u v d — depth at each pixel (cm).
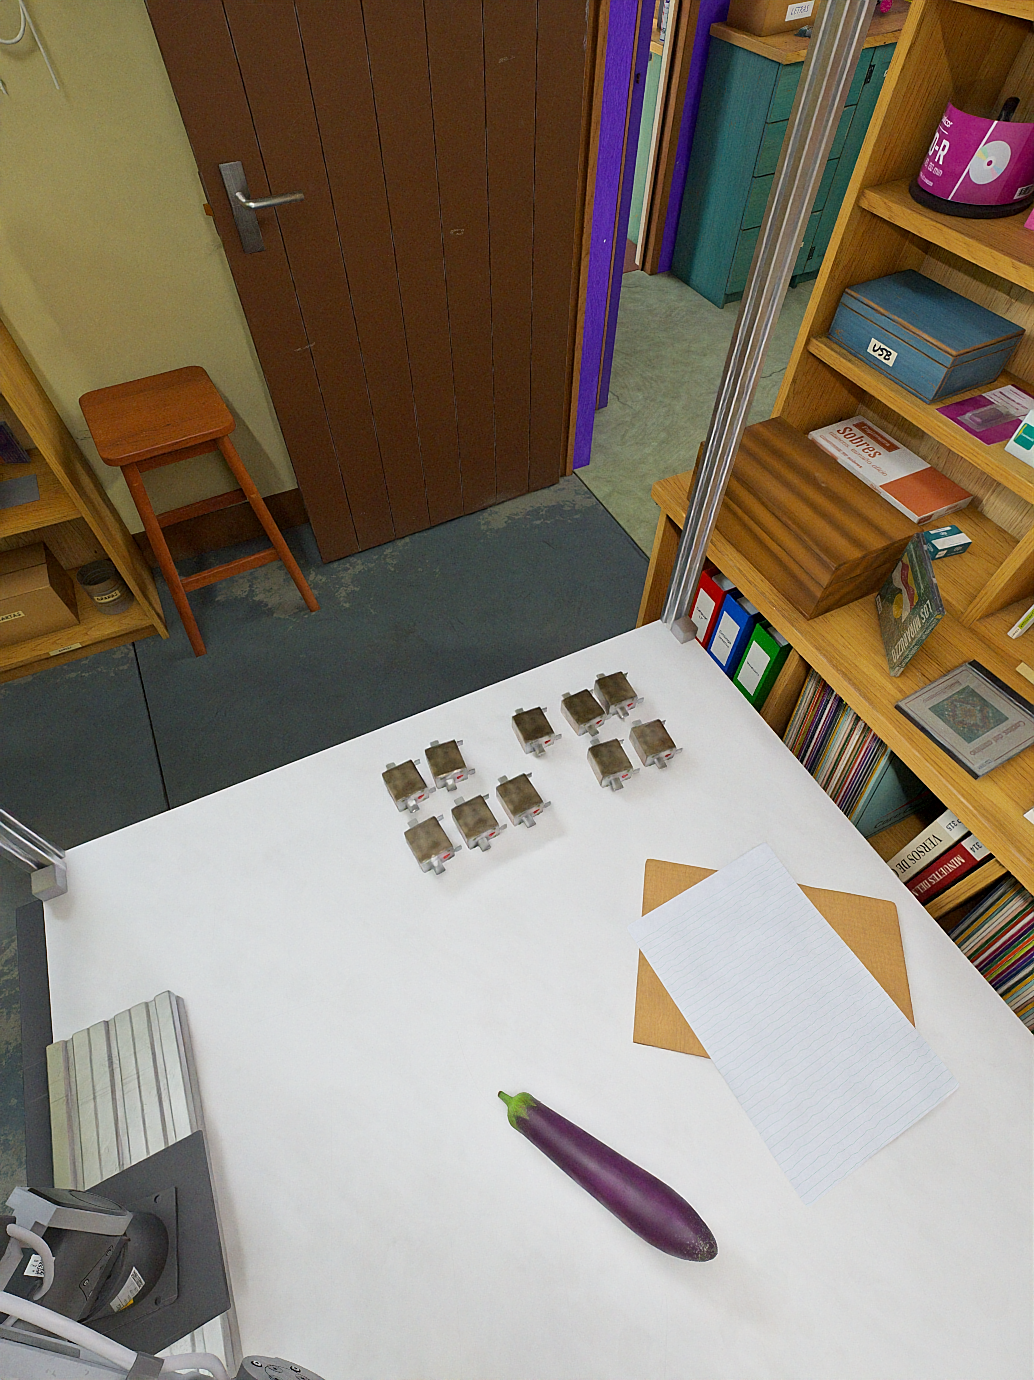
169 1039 72.0
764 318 70.9
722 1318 62.5
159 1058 71.7
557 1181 68.1
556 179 169.6
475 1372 60.6
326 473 197.1
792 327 308.1
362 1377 60.5
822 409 118.0
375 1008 77.3
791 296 324.6
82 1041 72.1
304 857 87.7
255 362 189.8
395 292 170.3
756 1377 60.4
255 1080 73.3
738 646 124.1
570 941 81.4
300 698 191.3
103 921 83.3
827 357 102.8
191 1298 60.0
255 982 79.0
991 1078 73.3
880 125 84.2
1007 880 87.4
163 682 194.9
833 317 103.5
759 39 256.8
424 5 135.5
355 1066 74.0
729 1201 67.2
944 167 82.6
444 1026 76.1
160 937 82.1
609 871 86.3
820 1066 73.2
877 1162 69.0
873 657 94.2
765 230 65.9
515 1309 62.9
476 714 100.4
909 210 85.3
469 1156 69.3
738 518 103.7
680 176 310.0
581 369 220.3
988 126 77.9
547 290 189.1
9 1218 46.2
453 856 87.5
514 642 202.8
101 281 162.5
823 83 56.2
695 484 89.5
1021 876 78.3
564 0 145.5
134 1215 59.8
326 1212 66.9
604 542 227.9
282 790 93.3
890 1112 71.1
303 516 232.0
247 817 91.0
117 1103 69.4
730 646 125.3
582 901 84.1
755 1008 76.4
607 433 263.4
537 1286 63.7
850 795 108.4
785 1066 73.0
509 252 176.7
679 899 83.8
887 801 111.5
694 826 89.9
